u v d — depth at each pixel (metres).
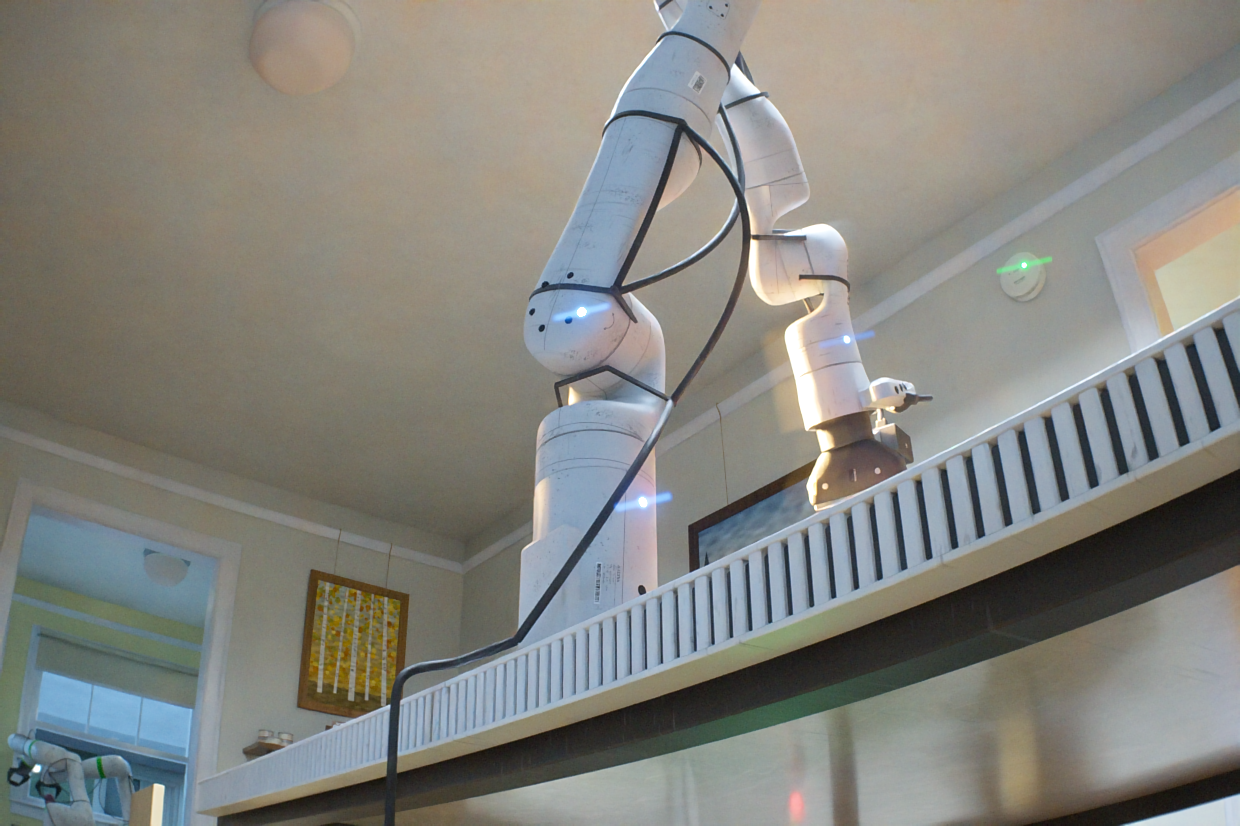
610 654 0.517
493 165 2.622
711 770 0.846
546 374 3.545
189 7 2.052
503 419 3.816
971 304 2.708
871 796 1.047
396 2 2.115
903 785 0.989
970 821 1.394
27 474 3.550
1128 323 2.232
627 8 2.166
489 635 4.385
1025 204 2.631
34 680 5.256
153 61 2.185
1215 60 2.170
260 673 3.916
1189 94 2.227
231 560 4.019
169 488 3.957
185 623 6.111
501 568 4.469
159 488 3.936
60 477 3.648
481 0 2.128
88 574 5.366
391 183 2.664
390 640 4.364
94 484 3.742
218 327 3.228
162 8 2.041
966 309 2.719
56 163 2.457
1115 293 2.285
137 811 1.448
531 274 3.046
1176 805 1.334
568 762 0.598
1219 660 0.623
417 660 4.421
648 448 0.711
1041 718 0.733
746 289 3.128
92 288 2.987
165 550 3.922
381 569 4.494
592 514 0.712
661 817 1.131
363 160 2.577
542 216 2.812
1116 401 0.318
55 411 3.685
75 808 4.228
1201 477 0.303
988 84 2.344
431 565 4.665
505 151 2.576
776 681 0.470
